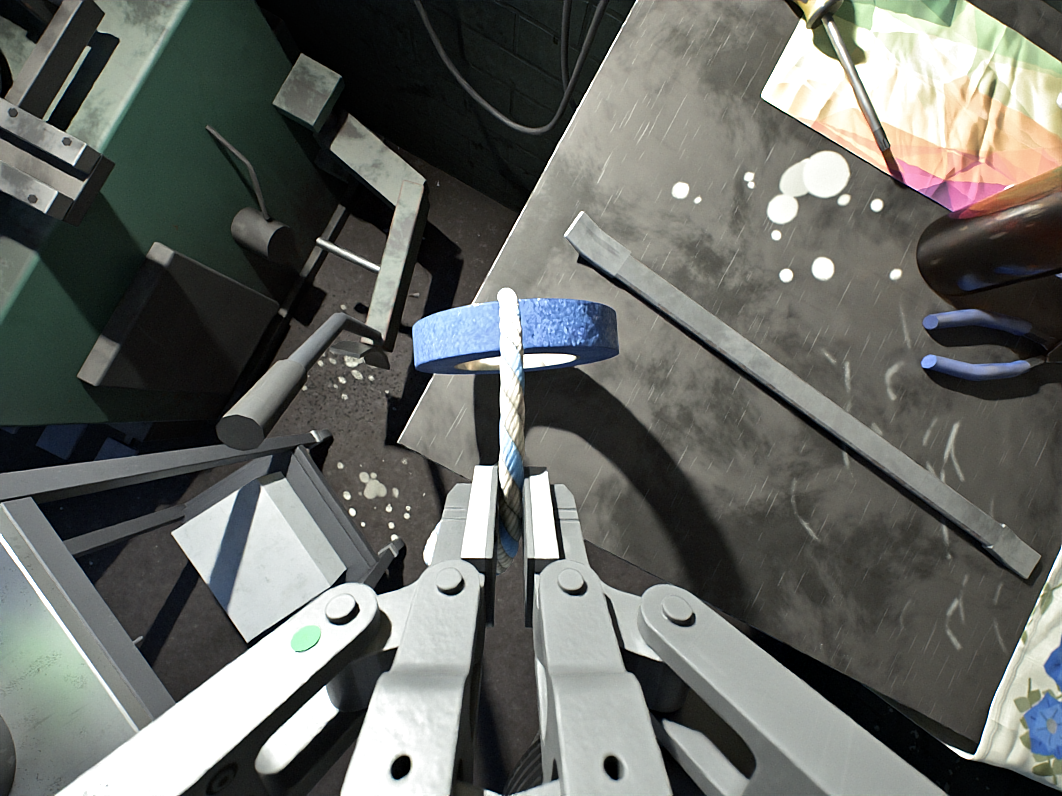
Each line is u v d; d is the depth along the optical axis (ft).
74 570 1.339
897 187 1.128
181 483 3.790
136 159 2.019
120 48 1.864
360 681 0.227
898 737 3.045
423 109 3.203
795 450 1.100
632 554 1.067
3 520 1.243
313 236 3.656
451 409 1.039
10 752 1.197
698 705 0.244
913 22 1.132
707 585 1.080
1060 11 1.209
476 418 1.043
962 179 1.137
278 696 0.187
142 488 3.767
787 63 1.105
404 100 3.216
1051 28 1.165
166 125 2.070
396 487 3.923
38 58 1.650
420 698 0.172
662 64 1.086
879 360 1.119
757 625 1.088
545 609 0.231
